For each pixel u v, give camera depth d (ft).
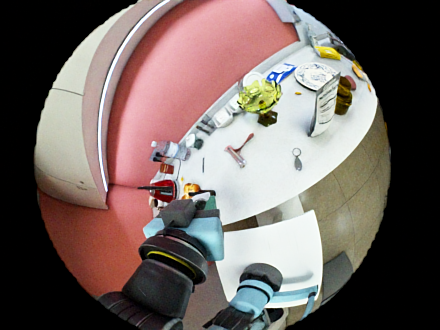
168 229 0.251
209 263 3.455
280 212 2.825
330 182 1.839
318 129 0.595
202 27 0.541
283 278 0.476
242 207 1.185
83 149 0.498
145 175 2.973
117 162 2.022
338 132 0.514
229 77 1.350
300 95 0.853
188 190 1.749
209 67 1.133
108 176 2.255
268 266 0.631
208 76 1.266
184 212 0.289
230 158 1.485
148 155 2.314
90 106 0.433
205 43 0.779
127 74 0.764
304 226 0.592
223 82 1.416
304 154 0.805
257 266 0.681
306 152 0.791
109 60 0.286
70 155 0.406
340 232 1.042
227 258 1.005
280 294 0.279
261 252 0.777
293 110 0.930
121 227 2.128
